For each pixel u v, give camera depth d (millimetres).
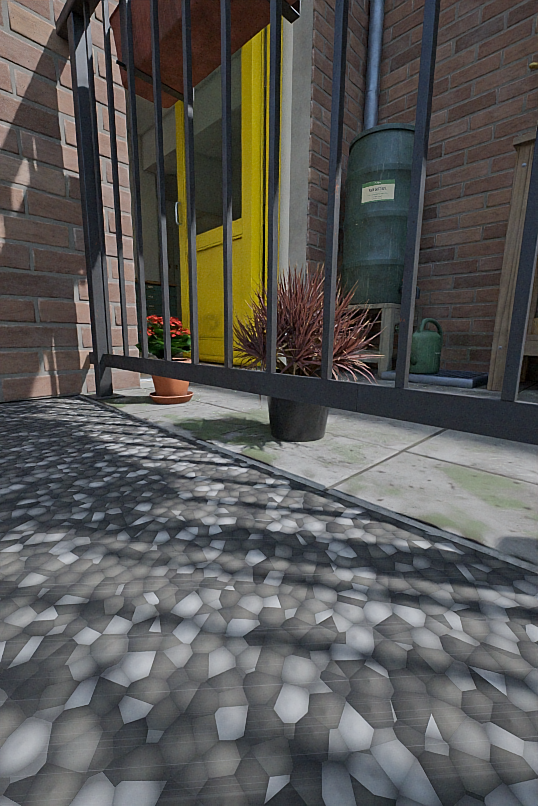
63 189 1056
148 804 156
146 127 3961
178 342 992
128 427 780
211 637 243
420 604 275
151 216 4352
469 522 389
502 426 358
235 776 167
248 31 748
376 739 183
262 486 486
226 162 593
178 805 156
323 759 174
